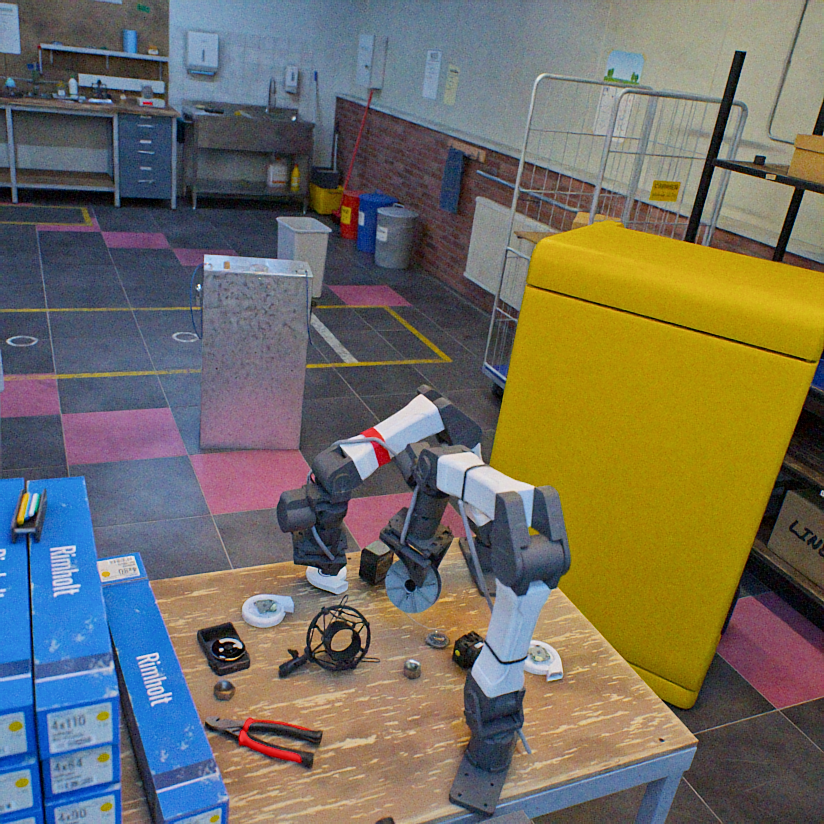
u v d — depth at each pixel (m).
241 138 7.963
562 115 5.416
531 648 1.506
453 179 6.323
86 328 4.874
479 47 6.315
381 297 6.178
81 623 1.016
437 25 6.908
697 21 4.306
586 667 1.507
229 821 1.131
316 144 8.902
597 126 5.096
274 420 3.732
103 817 0.995
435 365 5.026
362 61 8.034
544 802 1.269
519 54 5.827
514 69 5.897
